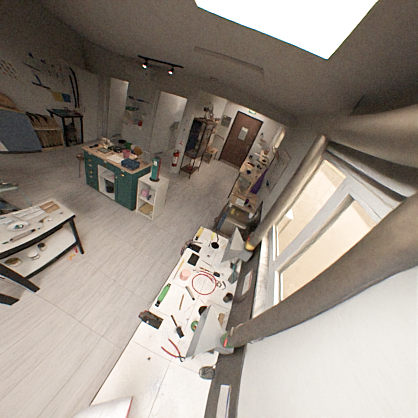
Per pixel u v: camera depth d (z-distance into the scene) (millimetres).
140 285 1980
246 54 841
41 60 2908
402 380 272
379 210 496
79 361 1184
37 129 2935
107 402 456
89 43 3215
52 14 2843
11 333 1206
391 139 338
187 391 833
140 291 1918
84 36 2907
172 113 4492
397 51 413
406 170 411
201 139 3958
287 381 451
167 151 5720
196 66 1874
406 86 505
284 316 501
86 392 1102
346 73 557
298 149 1827
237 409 583
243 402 579
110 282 1837
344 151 814
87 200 2680
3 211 1539
